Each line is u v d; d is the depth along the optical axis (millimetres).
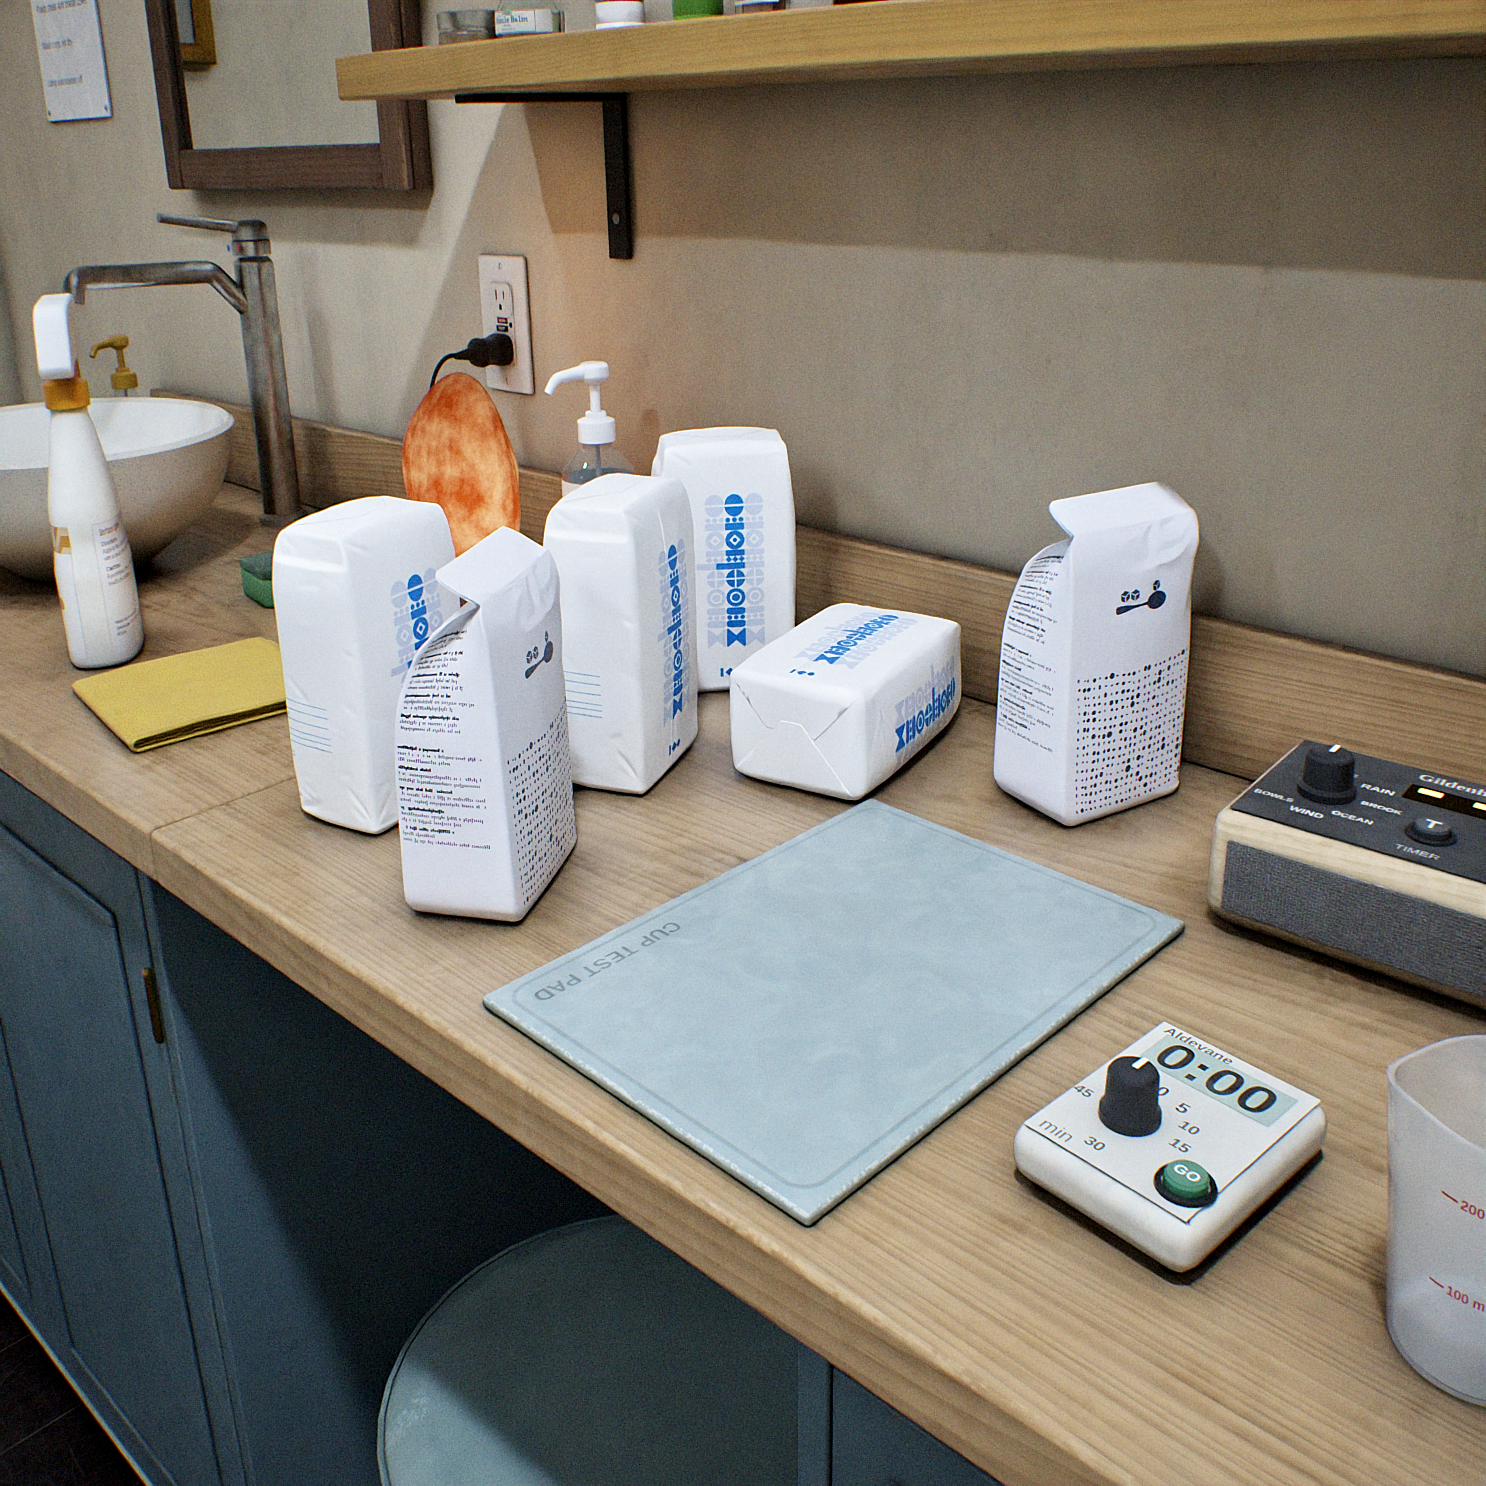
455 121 1325
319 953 753
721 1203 564
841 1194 560
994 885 780
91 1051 1165
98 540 1130
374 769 851
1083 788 845
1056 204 921
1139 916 746
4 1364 1702
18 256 2115
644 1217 597
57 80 1871
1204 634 904
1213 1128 553
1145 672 840
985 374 991
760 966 711
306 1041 1104
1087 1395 472
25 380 2214
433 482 1175
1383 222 783
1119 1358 486
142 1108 1096
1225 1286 515
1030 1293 515
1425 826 686
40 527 1275
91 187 1888
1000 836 848
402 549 846
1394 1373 475
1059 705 827
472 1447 944
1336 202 798
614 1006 682
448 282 1393
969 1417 485
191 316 1780
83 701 1092
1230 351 864
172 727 1006
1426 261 772
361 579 818
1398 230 779
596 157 1206
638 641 872
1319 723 865
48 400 1113
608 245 1223
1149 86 857
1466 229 754
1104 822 861
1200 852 823
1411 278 780
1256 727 895
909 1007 674
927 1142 594
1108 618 815
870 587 1091
